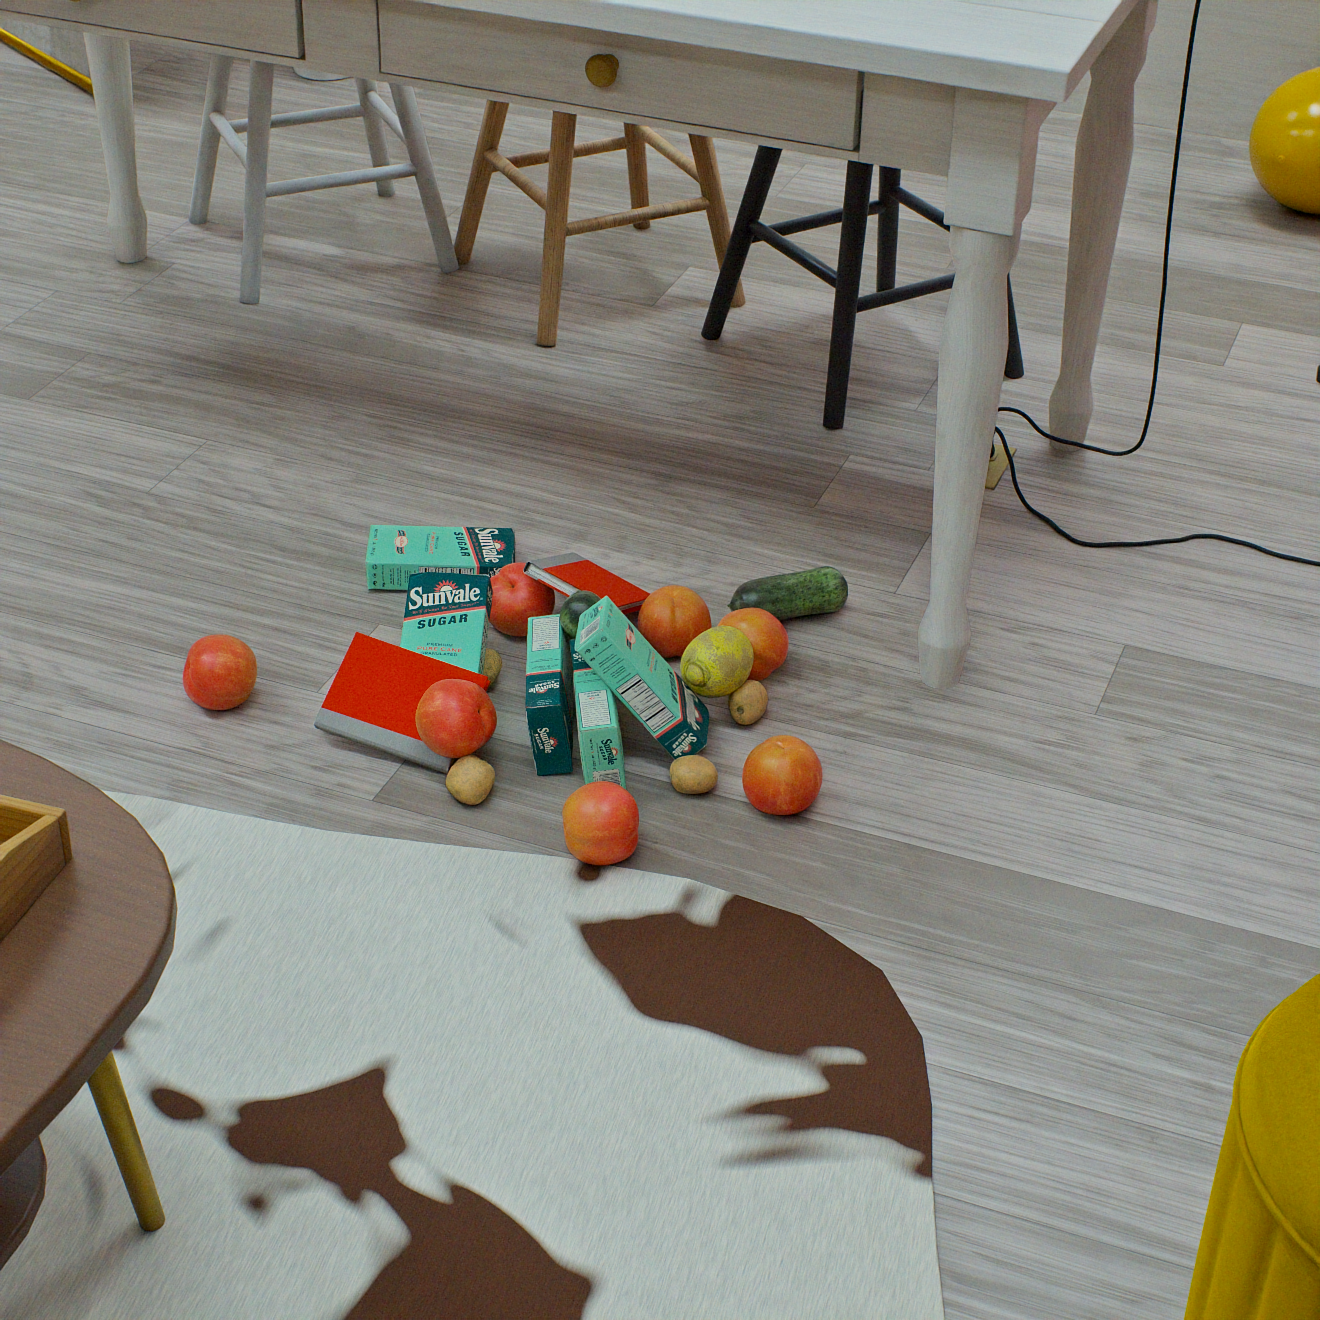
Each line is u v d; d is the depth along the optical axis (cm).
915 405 326.3
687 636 270.2
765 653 265.2
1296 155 369.0
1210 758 260.0
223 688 259.2
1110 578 290.3
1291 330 347.9
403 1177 206.0
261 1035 220.3
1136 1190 207.2
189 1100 213.2
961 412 249.4
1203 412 326.3
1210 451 317.2
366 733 255.9
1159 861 245.0
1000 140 231.9
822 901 238.7
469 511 300.5
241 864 240.8
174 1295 194.7
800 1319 194.0
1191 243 372.7
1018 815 251.0
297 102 414.6
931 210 334.0
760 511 301.9
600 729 246.6
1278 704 268.8
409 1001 224.5
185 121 406.4
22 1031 160.4
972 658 275.3
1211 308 353.5
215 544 292.8
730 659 257.6
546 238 333.4
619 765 249.3
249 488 304.2
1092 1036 223.2
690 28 233.8
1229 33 400.0
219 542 293.2
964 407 249.0
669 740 253.4
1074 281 303.2
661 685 252.8
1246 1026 224.7
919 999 227.0
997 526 300.0
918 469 311.6
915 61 226.9
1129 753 260.5
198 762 255.9
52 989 163.9
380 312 346.9
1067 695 269.5
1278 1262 157.7
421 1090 214.8
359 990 225.6
